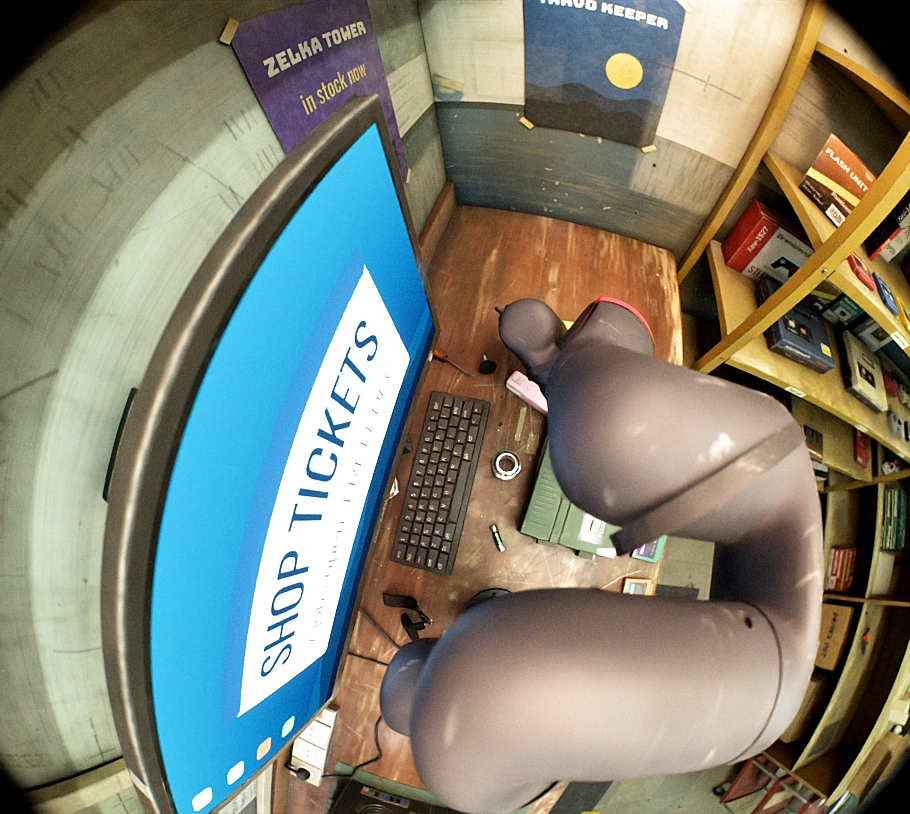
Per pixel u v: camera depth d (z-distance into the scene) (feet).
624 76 1.086
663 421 0.352
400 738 1.673
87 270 0.392
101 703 0.373
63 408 0.418
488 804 0.221
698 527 0.372
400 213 0.746
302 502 0.661
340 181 0.477
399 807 1.333
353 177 0.506
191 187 0.586
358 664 1.865
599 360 0.484
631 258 2.452
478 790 0.211
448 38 1.135
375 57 0.931
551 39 0.993
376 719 1.732
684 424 0.345
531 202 2.551
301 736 1.604
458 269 2.567
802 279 0.905
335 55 0.729
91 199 0.313
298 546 0.671
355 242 0.603
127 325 0.568
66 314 0.373
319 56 0.669
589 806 2.726
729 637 0.238
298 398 0.575
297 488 0.633
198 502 0.371
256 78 0.527
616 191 2.101
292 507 0.625
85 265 0.381
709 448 0.333
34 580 0.290
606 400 0.391
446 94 1.632
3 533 0.219
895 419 1.236
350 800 1.289
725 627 0.254
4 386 0.234
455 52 1.249
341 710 1.765
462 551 2.015
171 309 0.701
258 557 0.527
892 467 1.807
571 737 0.203
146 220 0.501
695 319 3.100
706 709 0.184
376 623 1.939
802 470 0.288
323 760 1.535
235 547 0.460
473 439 2.117
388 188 0.643
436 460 2.108
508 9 0.833
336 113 0.423
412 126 1.611
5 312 0.197
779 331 1.583
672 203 1.953
